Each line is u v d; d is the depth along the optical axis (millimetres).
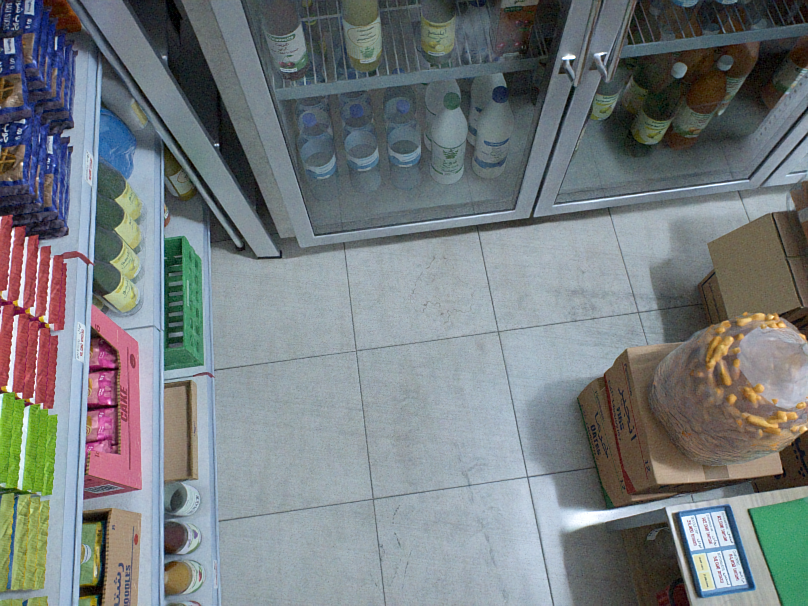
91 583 1060
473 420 1762
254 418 1777
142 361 1294
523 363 1819
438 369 1817
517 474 1708
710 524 1233
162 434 1269
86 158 1104
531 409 1770
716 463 1309
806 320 1507
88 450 1096
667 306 1871
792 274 1449
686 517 1239
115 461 1109
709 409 1126
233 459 1738
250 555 1648
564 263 1928
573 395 1782
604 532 1651
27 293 893
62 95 1087
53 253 1032
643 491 1411
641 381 1374
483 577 1618
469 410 1773
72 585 881
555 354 1826
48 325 964
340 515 1679
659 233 1957
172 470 1565
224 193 1598
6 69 951
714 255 1607
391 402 1785
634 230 1963
